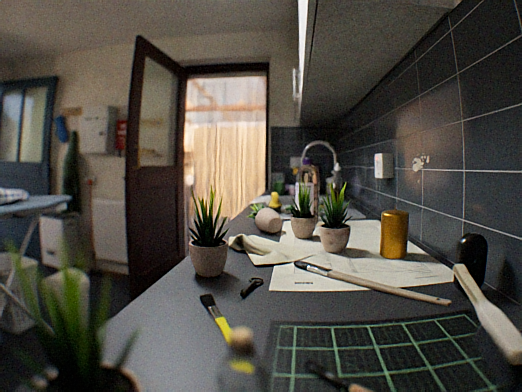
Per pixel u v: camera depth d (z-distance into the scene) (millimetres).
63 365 129
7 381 771
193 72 2880
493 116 414
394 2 527
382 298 409
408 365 234
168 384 212
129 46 2723
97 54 2751
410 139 810
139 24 2347
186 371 237
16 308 1192
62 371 117
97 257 2459
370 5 547
